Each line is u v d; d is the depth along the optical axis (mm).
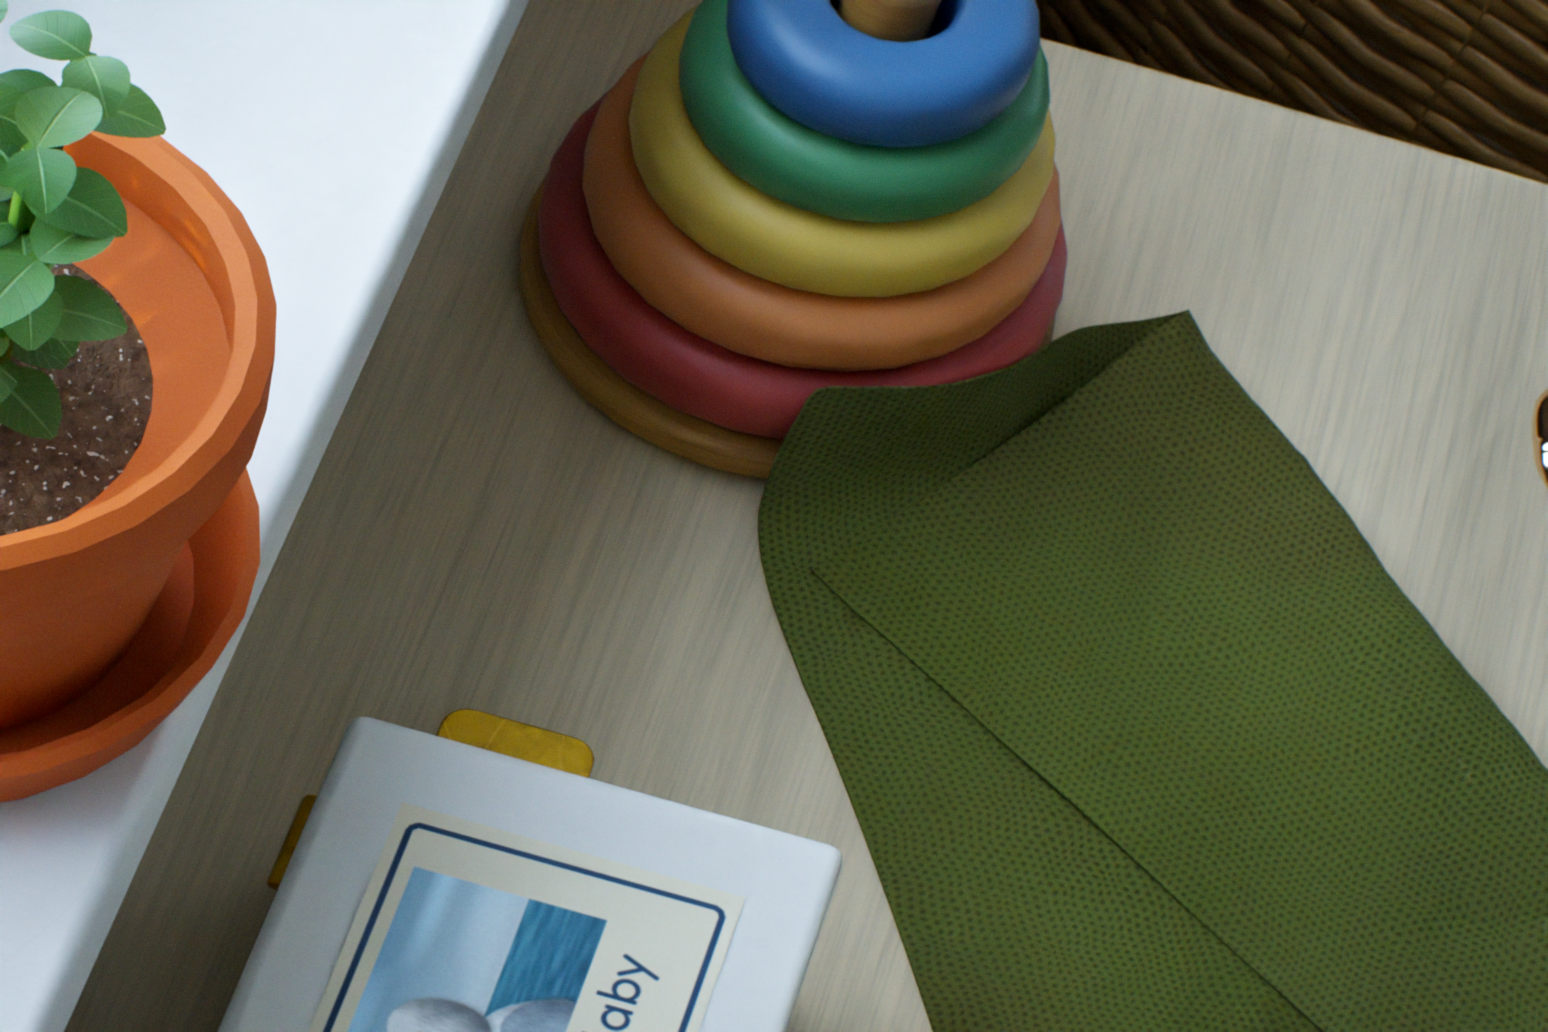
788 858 625
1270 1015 687
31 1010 497
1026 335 732
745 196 693
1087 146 799
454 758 630
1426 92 924
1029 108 686
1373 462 760
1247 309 779
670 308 715
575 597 726
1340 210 796
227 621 508
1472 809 705
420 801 625
